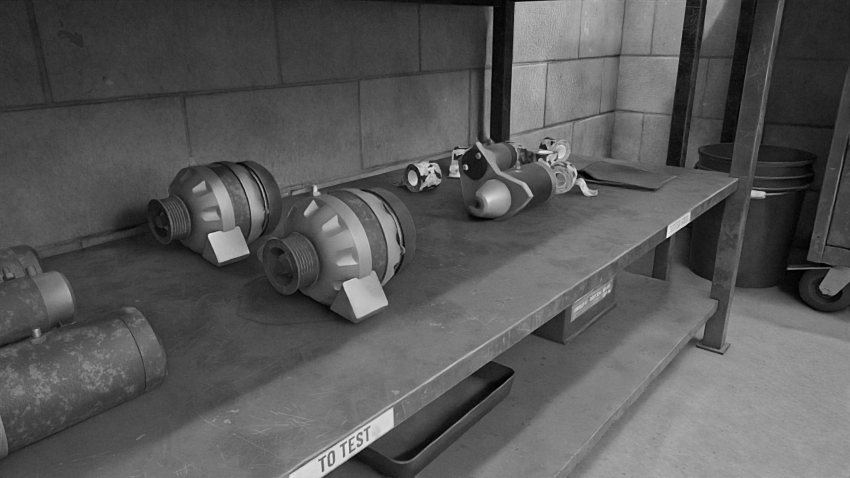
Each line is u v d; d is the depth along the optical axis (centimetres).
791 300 165.7
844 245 146.5
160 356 50.8
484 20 159.6
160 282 77.4
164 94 99.4
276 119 116.6
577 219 101.0
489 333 63.3
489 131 172.0
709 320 139.1
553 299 71.2
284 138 119.0
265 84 113.2
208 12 101.8
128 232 99.3
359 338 62.6
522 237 92.5
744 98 122.8
